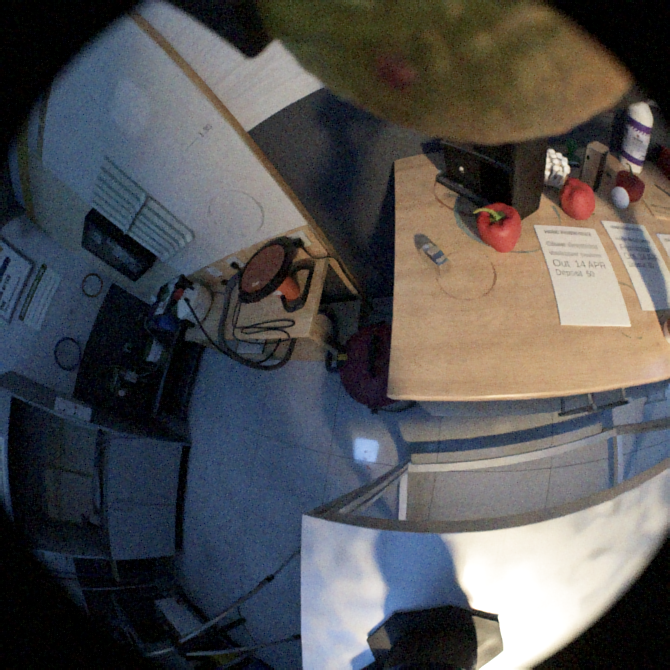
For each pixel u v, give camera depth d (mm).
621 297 190
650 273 155
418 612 147
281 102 442
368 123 495
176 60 225
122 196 646
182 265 1197
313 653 133
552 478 642
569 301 243
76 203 646
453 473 893
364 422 1204
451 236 390
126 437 1153
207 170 607
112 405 1522
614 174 230
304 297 847
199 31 174
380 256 1052
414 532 223
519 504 670
